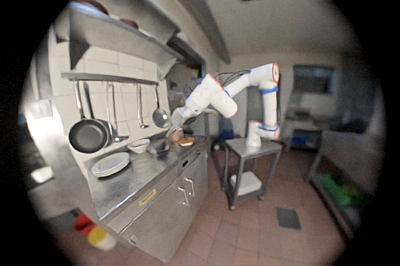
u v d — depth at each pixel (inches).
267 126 22.66
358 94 36.52
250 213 31.27
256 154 25.32
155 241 12.03
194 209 27.33
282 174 48.90
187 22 37.57
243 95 98.65
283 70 70.80
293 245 15.75
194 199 26.78
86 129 12.00
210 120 82.66
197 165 26.97
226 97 12.35
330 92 54.53
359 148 12.04
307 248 13.10
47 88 6.24
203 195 34.19
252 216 29.84
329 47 37.09
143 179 12.17
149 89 27.15
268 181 31.42
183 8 31.44
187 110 13.31
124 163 14.45
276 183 43.52
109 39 11.40
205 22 36.40
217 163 70.84
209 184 50.75
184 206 21.45
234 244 21.35
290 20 30.43
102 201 7.53
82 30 6.79
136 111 24.20
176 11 28.93
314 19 22.99
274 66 14.70
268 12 29.89
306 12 21.48
